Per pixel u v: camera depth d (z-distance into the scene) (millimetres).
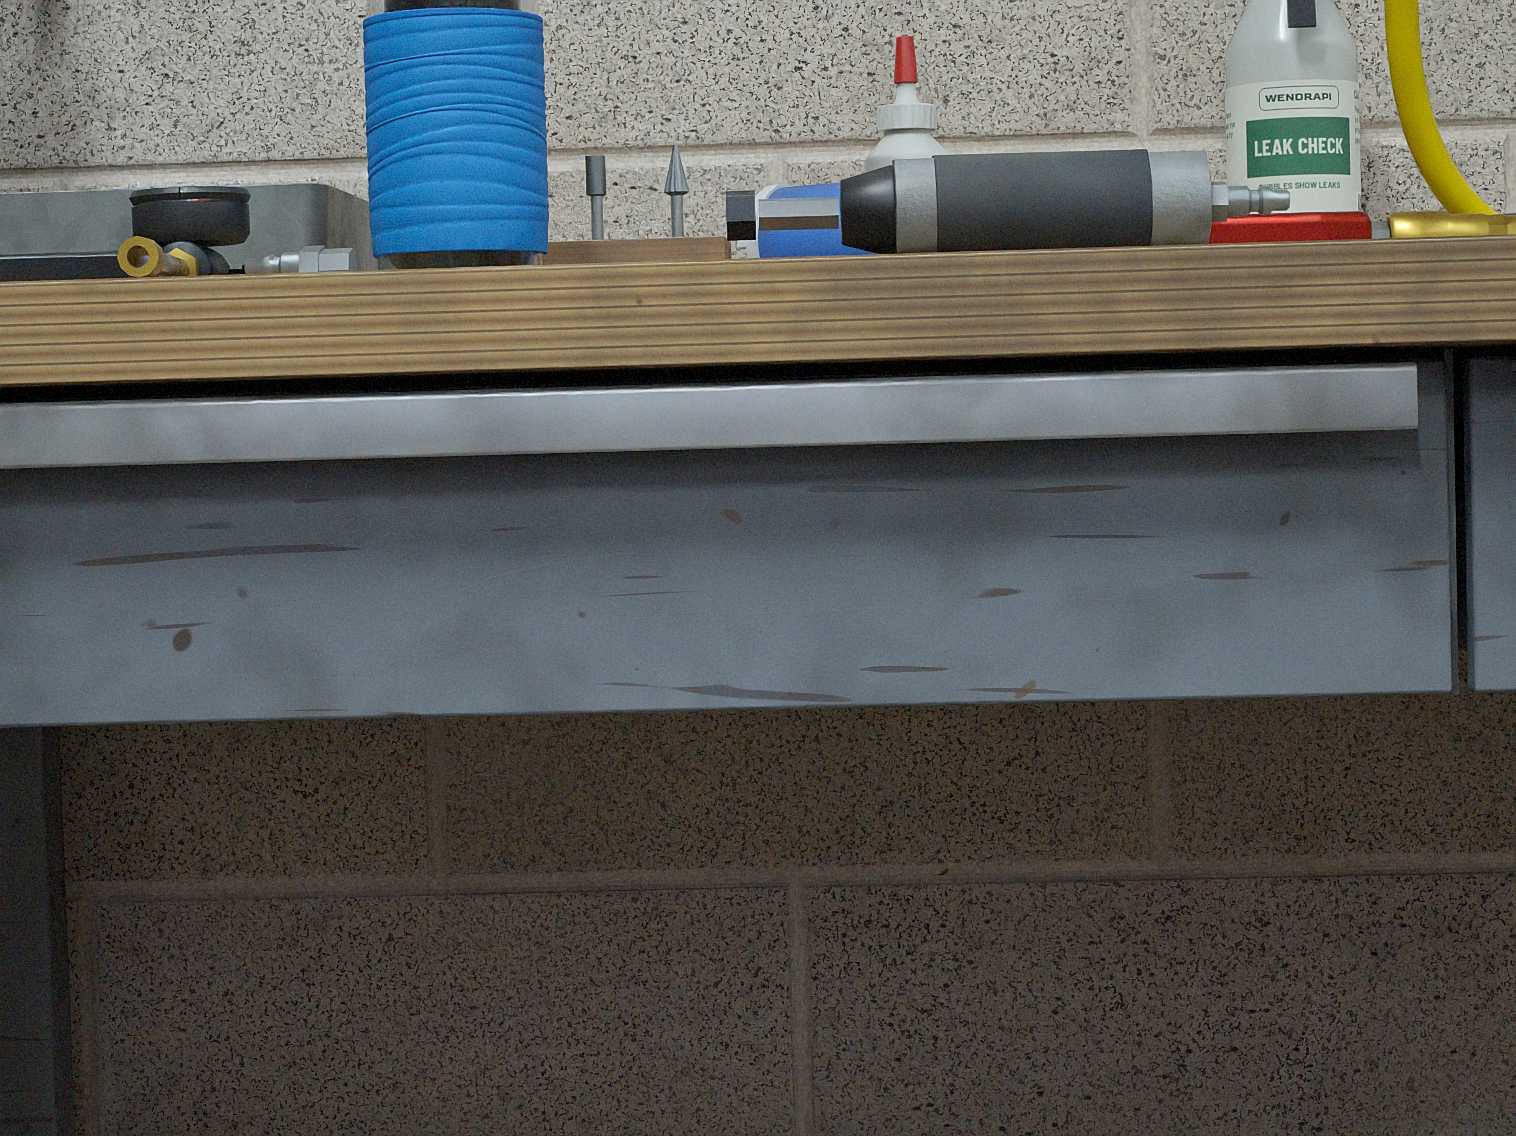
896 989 1717
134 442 1117
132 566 1145
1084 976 1711
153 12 1713
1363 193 1682
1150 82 1687
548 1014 1728
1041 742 1706
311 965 1734
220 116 1714
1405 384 1092
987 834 1710
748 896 1718
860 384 1102
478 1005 1730
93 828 1737
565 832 1723
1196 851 1705
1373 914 1701
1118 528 1125
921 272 1090
